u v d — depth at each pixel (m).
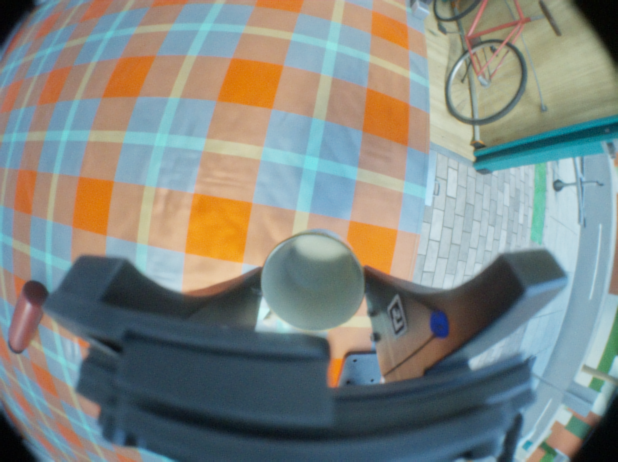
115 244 0.226
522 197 1.461
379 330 0.107
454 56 1.260
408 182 0.286
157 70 0.222
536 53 0.664
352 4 0.262
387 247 0.284
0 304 0.168
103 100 0.210
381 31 0.272
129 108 0.220
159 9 0.210
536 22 0.555
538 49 0.636
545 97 0.702
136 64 0.215
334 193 0.269
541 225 1.552
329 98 0.263
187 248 0.244
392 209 0.283
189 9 0.220
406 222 0.288
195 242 0.245
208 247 0.248
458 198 1.304
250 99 0.247
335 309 0.151
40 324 0.197
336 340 0.279
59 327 0.207
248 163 0.251
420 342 0.063
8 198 0.175
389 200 0.282
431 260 1.283
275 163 0.256
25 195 0.187
